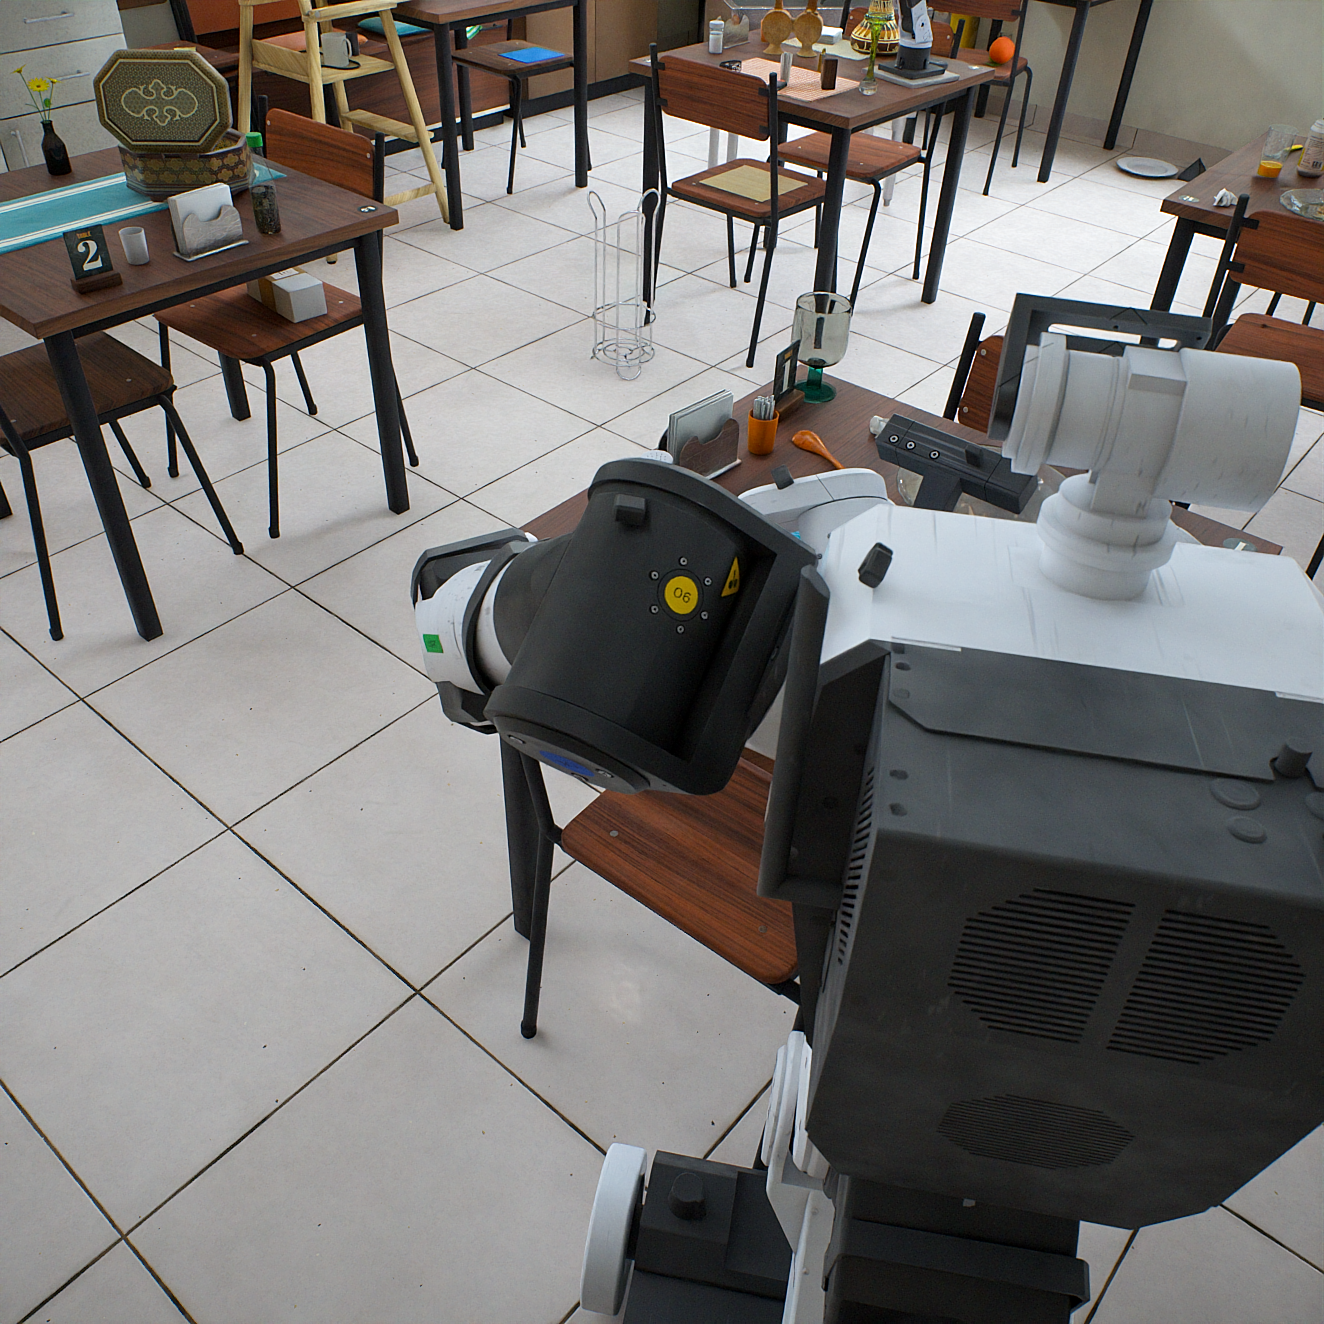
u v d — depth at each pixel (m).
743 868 1.508
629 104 5.799
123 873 2.037
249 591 2.666
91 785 2.194
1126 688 0.489
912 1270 0.644
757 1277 1.373
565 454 3.175
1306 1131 0.469
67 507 2.906
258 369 3.502
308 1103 1.723
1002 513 1.627
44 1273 1.526
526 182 4.859
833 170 3.244
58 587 2.656
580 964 1.925
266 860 2.070
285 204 2.469
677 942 1.964
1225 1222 1.627
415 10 3.950
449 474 3.078
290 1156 1.660
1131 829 0.419
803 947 0.614
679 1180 1.399
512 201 4.679
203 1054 1.778
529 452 3.177
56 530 2.828
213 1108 1.711
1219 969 0.419
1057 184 5.066
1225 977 0.422
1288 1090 0.446
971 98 3.605
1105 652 0.510
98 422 2.205
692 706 0.582
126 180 2.466
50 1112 1.697
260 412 3.302
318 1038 1.805
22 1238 1.559
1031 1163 0.550
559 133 5.394
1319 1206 1.648
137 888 2.014
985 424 1.970
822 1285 0.698
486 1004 1.861
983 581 0.556
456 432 3.248
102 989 1.858
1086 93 5.542
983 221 4.677
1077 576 0.546
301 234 2.341
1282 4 4.861
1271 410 0.481
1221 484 0.498
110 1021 1.815
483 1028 1.828
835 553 0.605
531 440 3.227
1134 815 0.426
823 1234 1.133
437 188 4.370
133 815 2.140
